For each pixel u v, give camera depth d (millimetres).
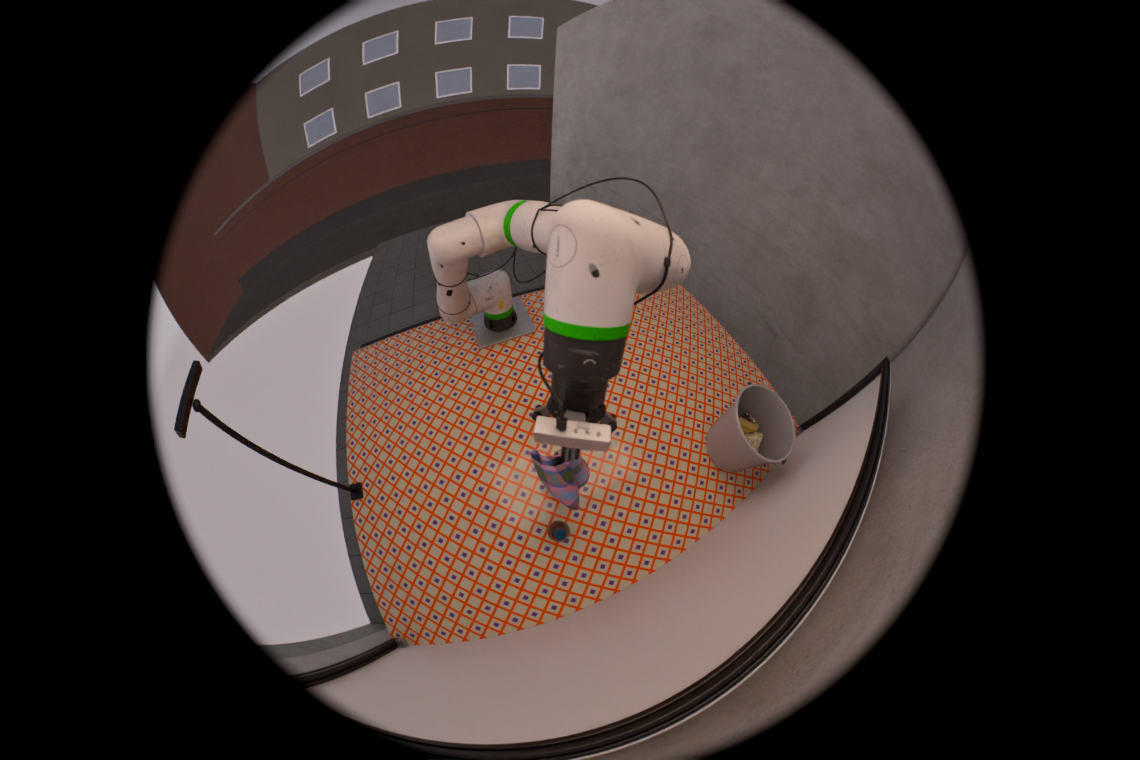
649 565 566
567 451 373
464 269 590
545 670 214
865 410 377
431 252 478
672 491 710
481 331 1064
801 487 416
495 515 647
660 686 106
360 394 840
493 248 552
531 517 653
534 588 519
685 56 811
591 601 499
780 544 282
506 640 371
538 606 484
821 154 562
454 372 942
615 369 283
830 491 283
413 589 455
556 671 206
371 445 723
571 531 634
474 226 495
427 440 768
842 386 964
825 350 1063
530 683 174
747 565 300
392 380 896
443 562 534
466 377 932
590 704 102
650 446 806
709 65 737
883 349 627
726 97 859
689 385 963
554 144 3372
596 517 662
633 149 1999
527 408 872
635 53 1121
